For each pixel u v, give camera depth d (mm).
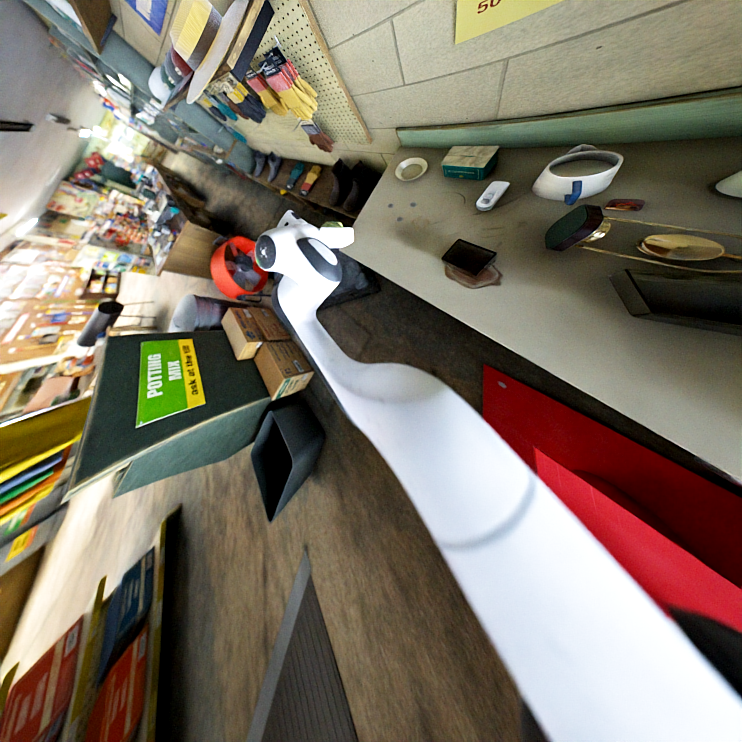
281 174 2078
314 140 1171
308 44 692
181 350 1394
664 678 170
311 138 1164
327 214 2047
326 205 1527
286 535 1524
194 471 2204
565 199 574
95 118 8379
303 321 391
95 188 9032
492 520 191
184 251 2545
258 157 2285
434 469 208
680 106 506
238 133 1996
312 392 1652
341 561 1326
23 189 5159
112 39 1634
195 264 2699
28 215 7085
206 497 2019
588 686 170
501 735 1020
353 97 827
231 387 1353
